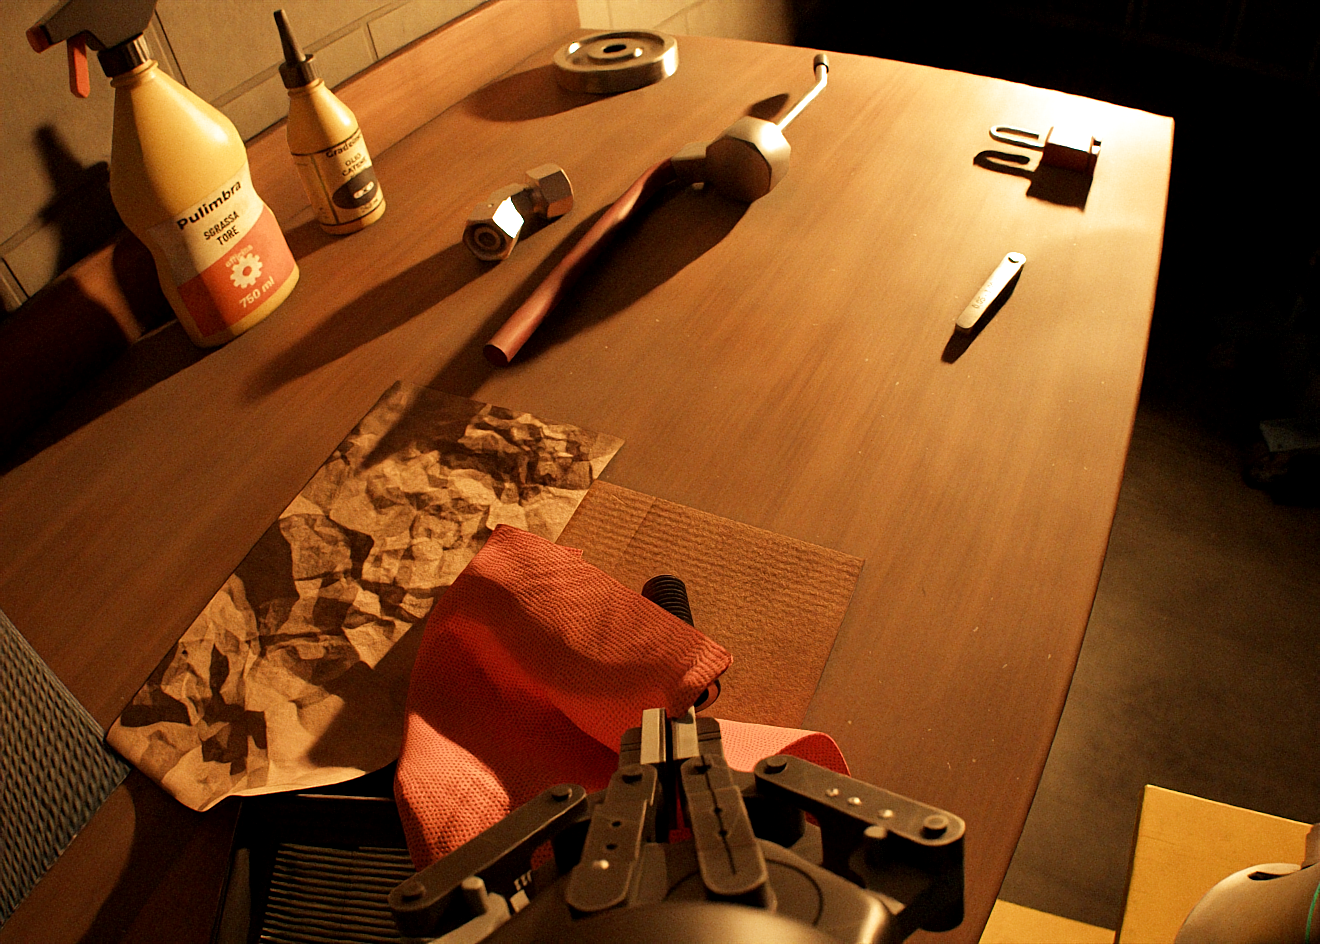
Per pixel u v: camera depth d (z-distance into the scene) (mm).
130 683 376
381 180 708
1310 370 1310
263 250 557
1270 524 1297
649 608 300
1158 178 566
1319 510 1294
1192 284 1778
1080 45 2849
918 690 325
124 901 297
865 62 759
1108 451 394
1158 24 2611
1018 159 601
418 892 159
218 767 334
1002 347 456
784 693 330
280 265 578
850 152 631
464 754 289
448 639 354
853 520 389
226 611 399
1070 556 356
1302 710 1055
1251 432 1447
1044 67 2619
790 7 1457
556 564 345
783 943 105
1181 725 1091
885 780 302
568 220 609
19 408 519
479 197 655
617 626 302
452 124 771
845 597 357
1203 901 368
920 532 379
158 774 336
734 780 199
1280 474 1329
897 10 2028
